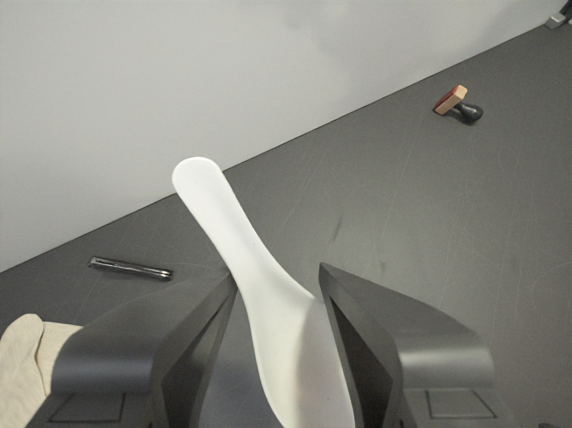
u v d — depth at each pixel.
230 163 0.490
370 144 0.506
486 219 0.453
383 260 0.437
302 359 0.148
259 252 0.120
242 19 0.290
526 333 0.396
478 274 0.425
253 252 0.120
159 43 0.273
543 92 0.531
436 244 0.442
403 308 0.087
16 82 0.246
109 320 0.075
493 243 0.440
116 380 0.064
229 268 0.117
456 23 0.455
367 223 0.457
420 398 0.064
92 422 0.058
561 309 0.405
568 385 0.374
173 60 0.293
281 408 0.135
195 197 0.107
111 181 0.396
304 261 0.440
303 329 0.150
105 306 0.427
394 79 0.507
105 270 0.446
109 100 0.297
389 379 0.099
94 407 0.061
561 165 0.480
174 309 0.084
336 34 0.362
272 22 0.308
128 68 0.279
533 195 0.464
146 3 0.241
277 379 0.141
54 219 0.406
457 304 0.412
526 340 0.393
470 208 0.460
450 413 0.062
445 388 0.066
